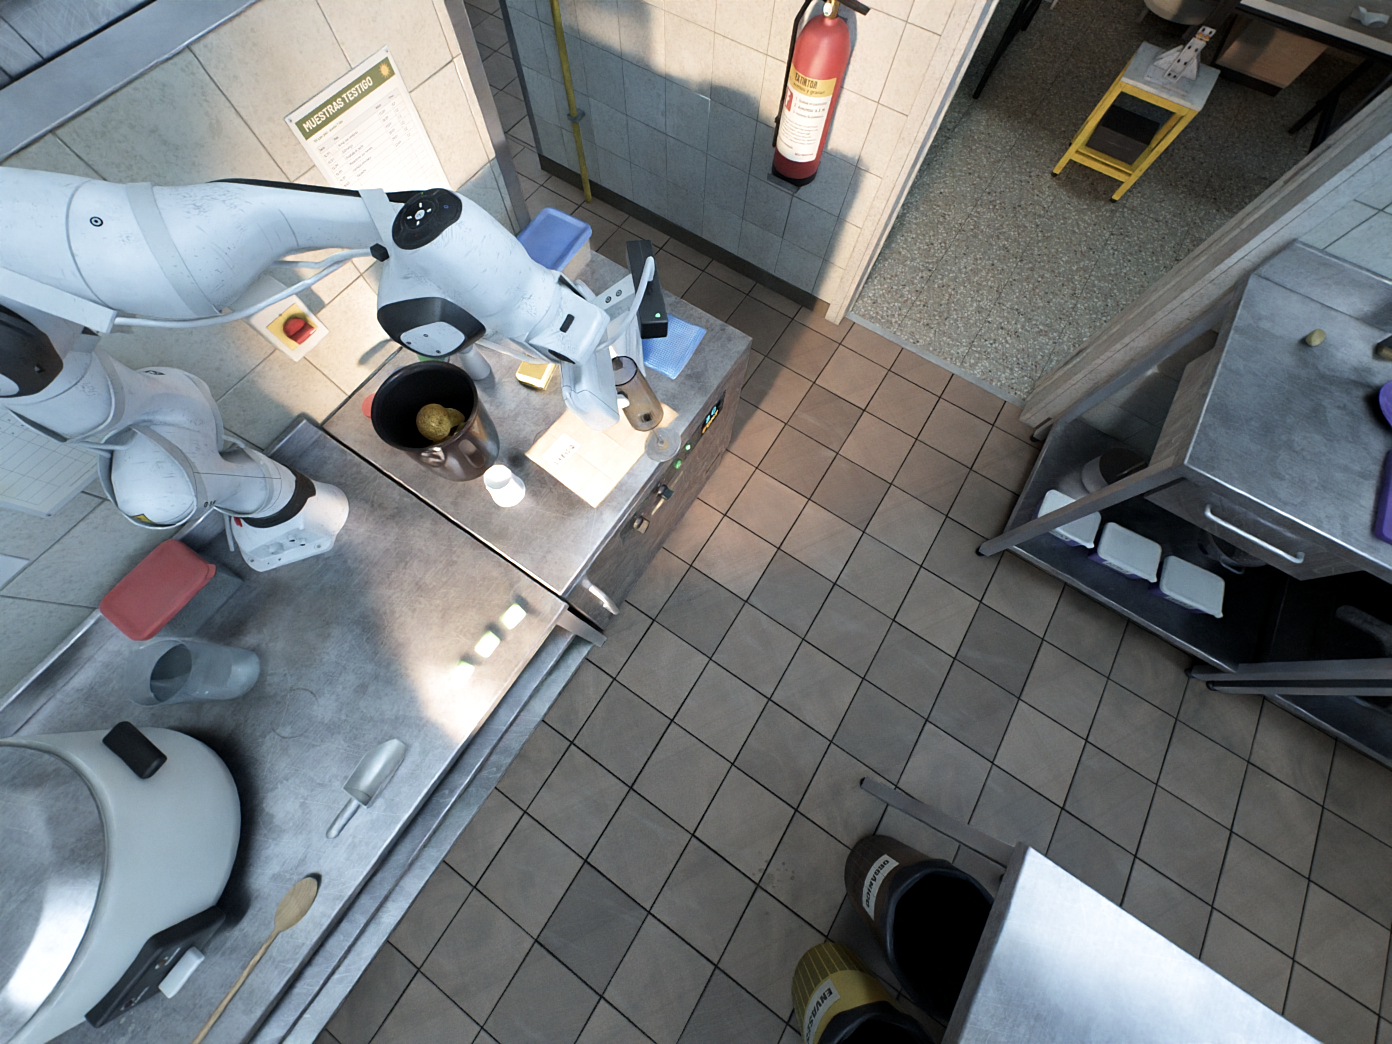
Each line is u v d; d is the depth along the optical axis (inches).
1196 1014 32.48
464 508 43.08
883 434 86.22
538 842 65.30
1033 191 106.15
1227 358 49.72
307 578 40.84
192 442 29.54
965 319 94.66
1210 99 117.13
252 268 19.99
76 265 16.61
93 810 26.85
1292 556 48.23
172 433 28.89
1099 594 69.96
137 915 27.21
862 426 86.66
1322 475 45.60
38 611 34.78
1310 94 118.38
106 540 35.99
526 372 46.12
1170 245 101.78
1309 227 49.05
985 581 77.97
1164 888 64.84
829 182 73.13
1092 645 75.01
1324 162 48.01
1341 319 51.60
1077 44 123.31
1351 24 81.68
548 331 21.51
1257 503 44.88
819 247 82.88
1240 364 49.51
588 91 84.01
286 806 35.45
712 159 81.03
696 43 68.12
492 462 43.35
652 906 63.32
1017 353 92.27
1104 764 69.59
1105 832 66.86
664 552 78.56
